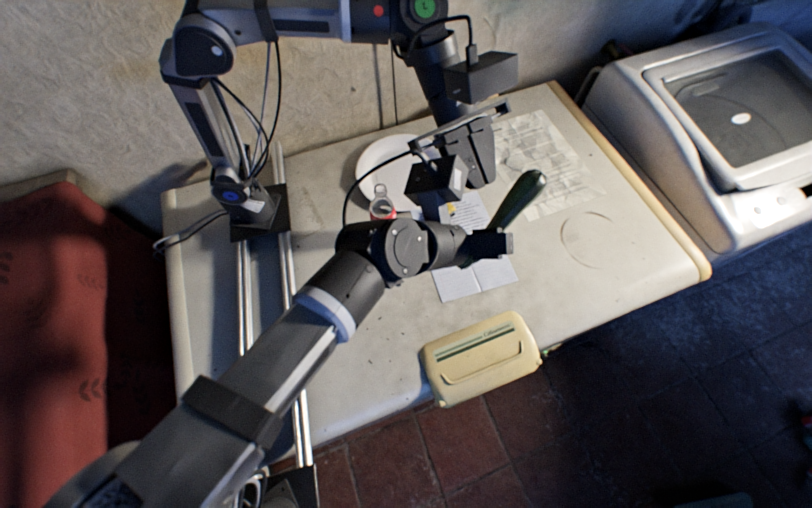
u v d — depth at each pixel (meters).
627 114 0.895
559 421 1.400
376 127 1.050
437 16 0.394
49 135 0.730
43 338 0.612
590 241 0.752
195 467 0.191
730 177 0.763
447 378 0.622
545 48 1.030
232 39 0.397
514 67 0.362
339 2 0.383
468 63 0.358
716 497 1.221
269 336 0.247
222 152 0.556
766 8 1.192
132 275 0.859
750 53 0.900
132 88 0.711
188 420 0.205
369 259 0.298
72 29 0.598
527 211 0.785
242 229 0.736
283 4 0.382
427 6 0.390
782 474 1.318
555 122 0.908
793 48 0.925
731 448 1.357
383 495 1.292
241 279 0.695
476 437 1.375
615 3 0.983
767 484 1.304
